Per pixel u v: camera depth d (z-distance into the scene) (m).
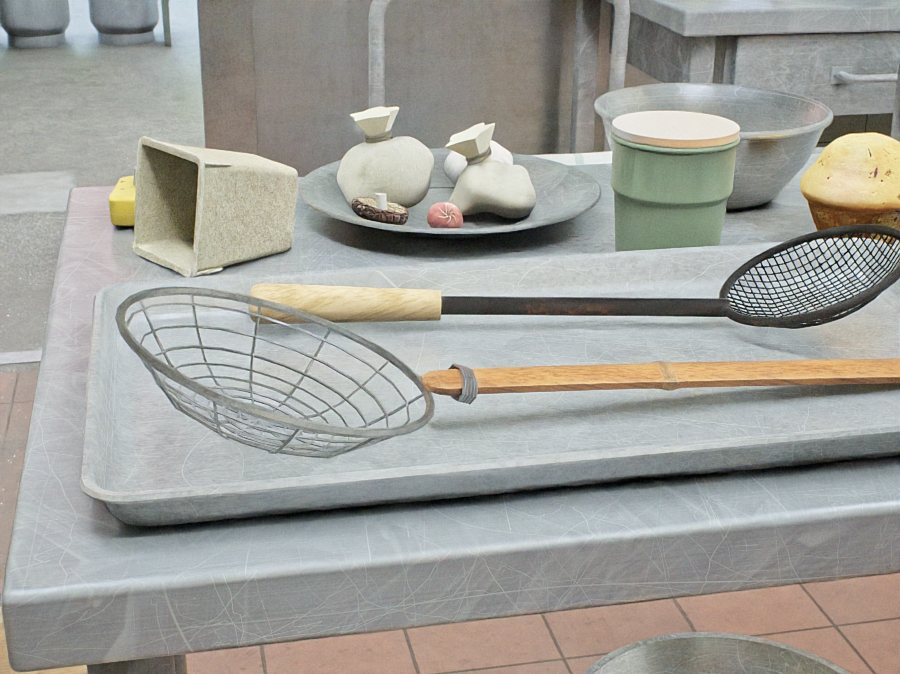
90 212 1.005
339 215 0.925
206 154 0.887
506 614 0.581
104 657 0.547
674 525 0.585
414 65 2.628
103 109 4.960
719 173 0.862
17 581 0.538
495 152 1.040
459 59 2.642
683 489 0.614
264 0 2.523
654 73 2.335
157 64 5.778
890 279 0.745
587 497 0.606
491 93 2.681
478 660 1.838
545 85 2.698
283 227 0.912
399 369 0.683
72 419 0.676
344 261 0.906
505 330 0.792
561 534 0.576
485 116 2.696
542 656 1.848
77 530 0.575
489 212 1.002
